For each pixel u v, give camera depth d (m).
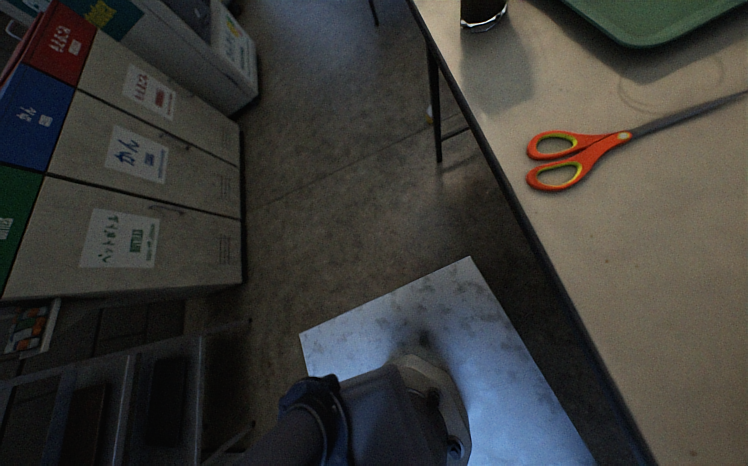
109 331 1.146
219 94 1.580
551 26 0.262
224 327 1.077
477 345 0.312
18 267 0.612
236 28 1.665
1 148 0.650
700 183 0.181
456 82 0.296
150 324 1.304
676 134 0.194
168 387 0.968
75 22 0.920
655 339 0.170
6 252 0.603
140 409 0.980
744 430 0.145
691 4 0.209
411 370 0.298
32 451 0.861
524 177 0.235
